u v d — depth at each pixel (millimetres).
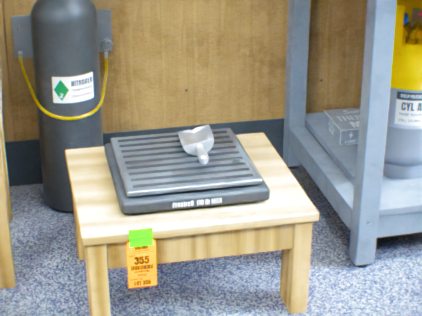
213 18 2518
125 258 1867
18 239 2317
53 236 2333
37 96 2345
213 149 2065
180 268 2195
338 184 2292
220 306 2047
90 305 1921
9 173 2574
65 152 2185
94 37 2289
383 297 2075
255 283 2134
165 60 2539
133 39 2493
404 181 2264
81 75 2289
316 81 2668
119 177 1976
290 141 2626
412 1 2242
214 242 1897
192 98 2606
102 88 2419
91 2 2278
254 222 1880
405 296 2078
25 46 2429
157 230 1839
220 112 2644
